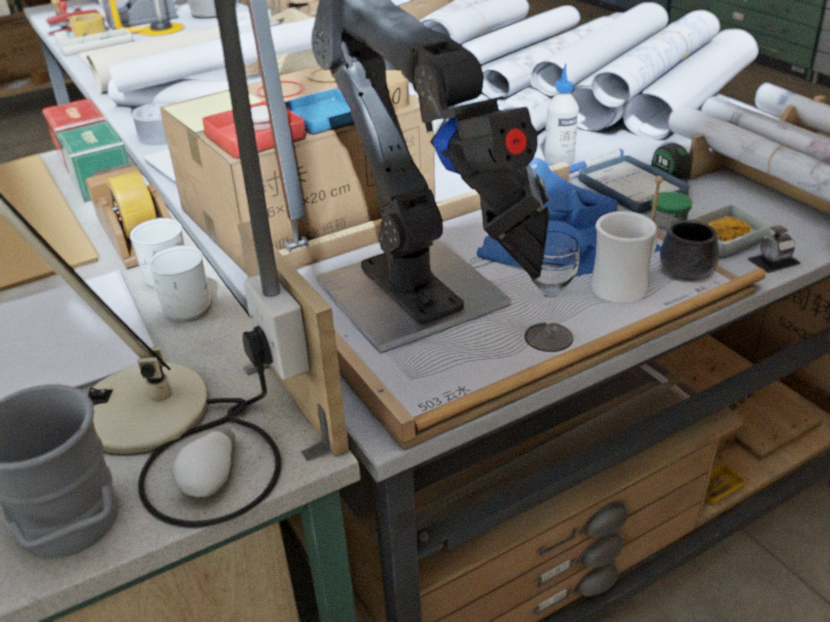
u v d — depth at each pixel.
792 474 1.931
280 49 1.892
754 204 1.444
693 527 1.603
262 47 1.123
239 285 1.291
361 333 1.153
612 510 1.383
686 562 1.601
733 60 1.867
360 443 0.991
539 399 1.058
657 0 4.786
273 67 1.140
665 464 1.423
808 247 1.318
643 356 1.133
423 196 1.135
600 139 1.697
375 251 1.336
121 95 1.928
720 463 1.753
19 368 1.090
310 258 1.309
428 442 0.989
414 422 0.963
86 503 0.823
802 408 1.861
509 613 1.391
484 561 1.274
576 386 1.086
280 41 1.881
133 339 0.960
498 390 1.022
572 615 1.486
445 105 0.920
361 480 1.414
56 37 2.421
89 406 0.820
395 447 0.983
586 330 1.138
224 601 1.028
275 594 1.072
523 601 1.396
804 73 4.081
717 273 1.243
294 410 1.014
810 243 1.328
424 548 1.128
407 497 1.047
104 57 2.010
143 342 0.964
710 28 1.859
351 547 1.440
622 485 1.381
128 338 0.956
